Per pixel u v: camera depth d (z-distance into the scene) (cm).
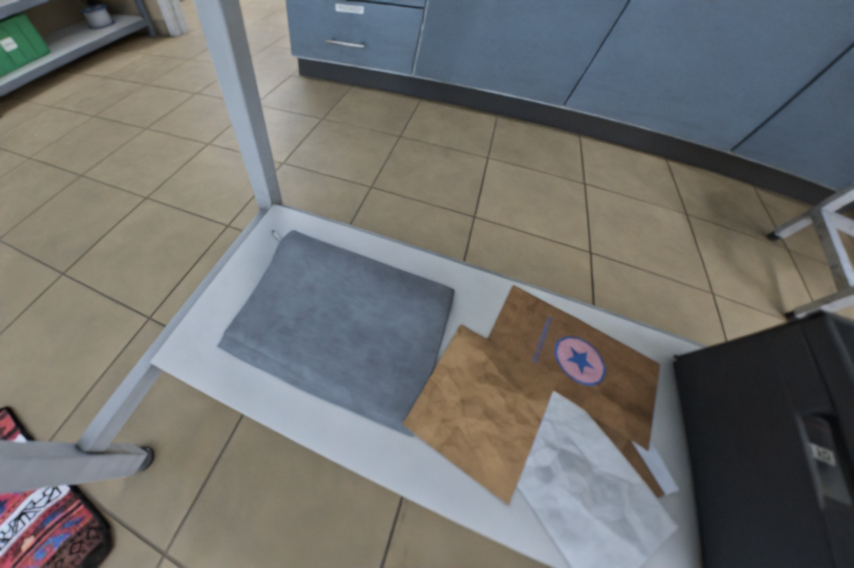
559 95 89.1
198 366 38.4
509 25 80.6
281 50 144.7
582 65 80.5
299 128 102.6
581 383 35.7
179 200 83.1
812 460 20.5
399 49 98.3
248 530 42.8
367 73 115.1
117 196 84.9
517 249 71.2
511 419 33.8
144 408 52.6
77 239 75.8
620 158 92.2
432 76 101.0
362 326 40.3
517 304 42.4
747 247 71.1
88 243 74.9
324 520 43.4
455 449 32.5
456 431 33.5
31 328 61.7
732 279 65.5
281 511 44.1
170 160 94.0
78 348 59.1
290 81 124.0
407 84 112.3
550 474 30.7
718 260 68.7
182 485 46.0
